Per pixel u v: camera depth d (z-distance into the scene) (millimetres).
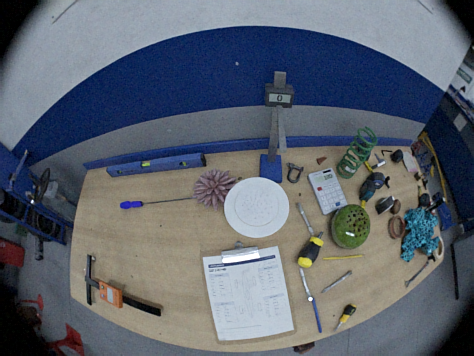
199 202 525
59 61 180
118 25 197
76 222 491
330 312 322
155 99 425
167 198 552
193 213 522
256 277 410
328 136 594
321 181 535
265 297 376
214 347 285
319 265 413
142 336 773
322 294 362
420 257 325
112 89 353
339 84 403
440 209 1037
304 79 403
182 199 541
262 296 378
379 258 383
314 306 340
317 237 438
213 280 409
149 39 264
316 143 616
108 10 146
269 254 443
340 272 390
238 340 300
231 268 427
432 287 612
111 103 394
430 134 1625
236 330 320
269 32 290
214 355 743
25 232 1034
